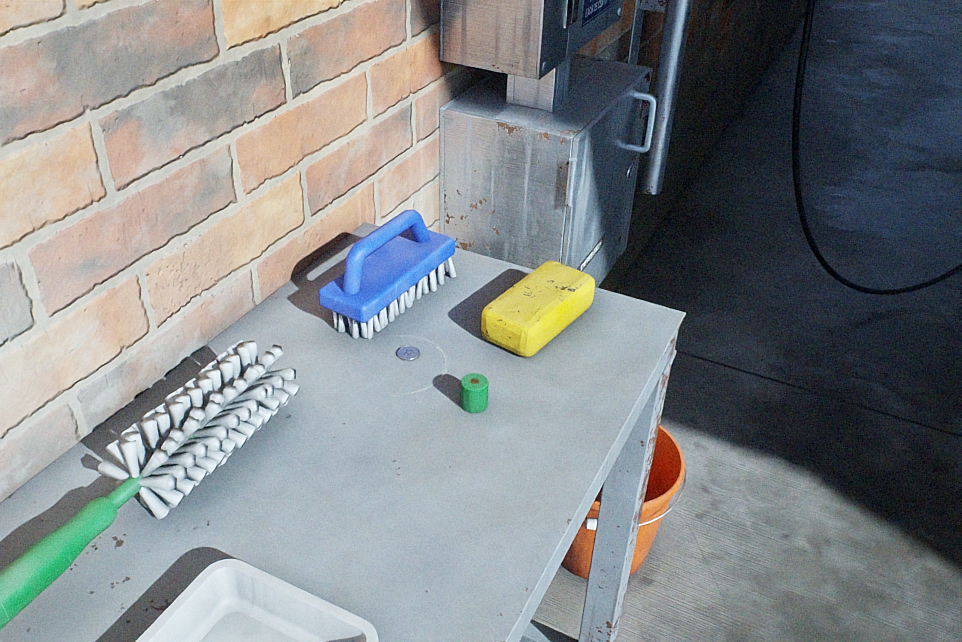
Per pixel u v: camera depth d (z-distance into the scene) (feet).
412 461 2.576
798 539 6.010
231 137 2.834
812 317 8.270
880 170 11.063
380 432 2.676
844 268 9.035
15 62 2.064
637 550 5.488
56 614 2.110
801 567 5.810
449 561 2.277
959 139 11.980
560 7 3.777
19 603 1.979
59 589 2.169
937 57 14.951
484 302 3.283
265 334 3.075
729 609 5.519
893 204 10.282
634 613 5.473
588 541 5.386
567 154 3.915
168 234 2.698
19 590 1.975
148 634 1.943
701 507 6.228
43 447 2.485
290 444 2.620
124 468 2.518
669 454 5.599
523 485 2.510
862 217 9.986
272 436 2.647
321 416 2.728
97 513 2.164
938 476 6.558
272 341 3.042
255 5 2.758
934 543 6.017
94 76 2.280
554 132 3.900
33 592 2.009
